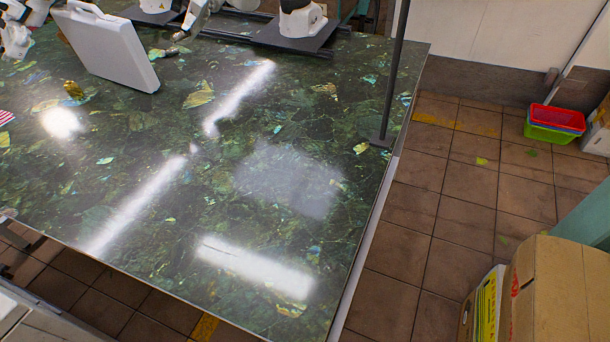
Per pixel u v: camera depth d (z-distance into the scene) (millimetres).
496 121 2222
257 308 628
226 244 723
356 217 757
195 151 925
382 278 1523
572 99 2039
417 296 1462
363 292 1483
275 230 742
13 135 1003
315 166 869
